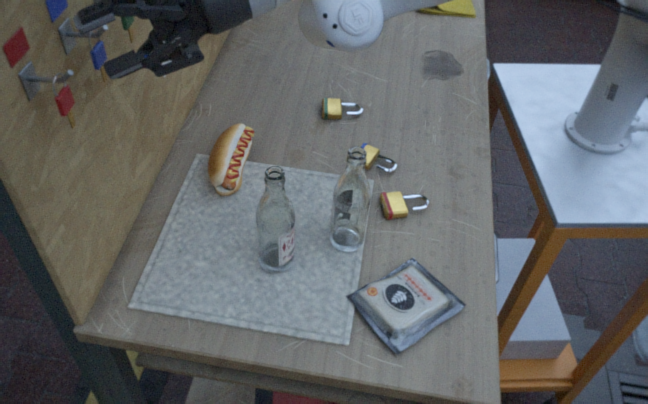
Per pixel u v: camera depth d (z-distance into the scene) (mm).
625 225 1022
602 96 1074
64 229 725
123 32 801
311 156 1065
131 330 816
